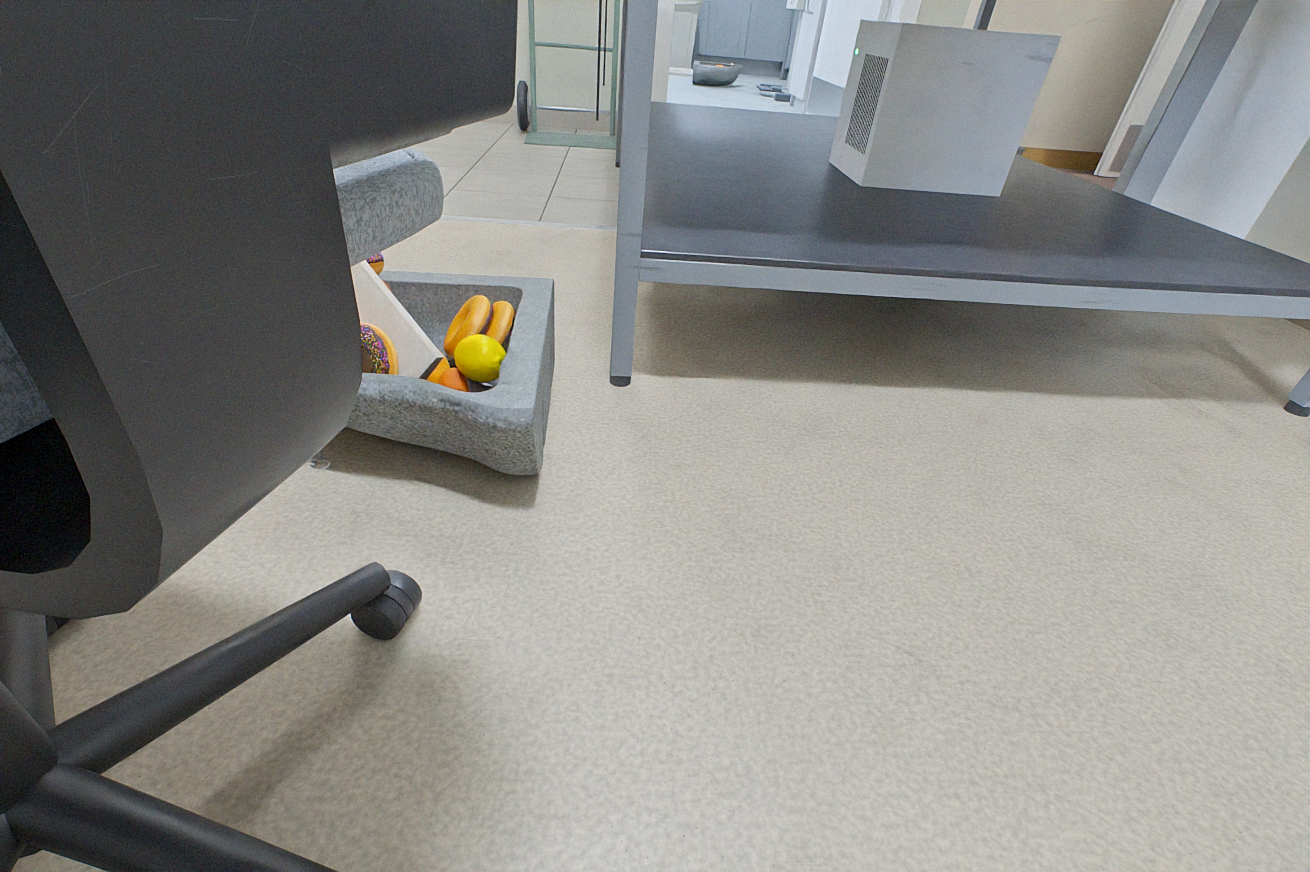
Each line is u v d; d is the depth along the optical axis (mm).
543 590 682
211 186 123
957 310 1469
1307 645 705
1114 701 624
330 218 156
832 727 576
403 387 718
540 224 1749
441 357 792
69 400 115
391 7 189
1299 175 1579
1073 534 832
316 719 541
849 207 1238
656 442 930
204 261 125
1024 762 563
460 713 557
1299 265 1129
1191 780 563
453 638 621
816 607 693
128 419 116
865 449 959
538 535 751
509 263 1486
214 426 136
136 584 146
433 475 825
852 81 1479
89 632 593
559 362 1107
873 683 618
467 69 239
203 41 115
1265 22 1422
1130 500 904
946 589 731
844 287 971
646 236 979
